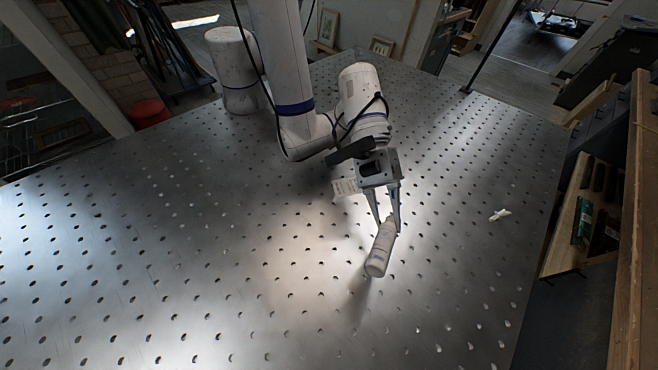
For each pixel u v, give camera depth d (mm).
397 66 1280
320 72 1181
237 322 440
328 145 570
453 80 3017
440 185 702
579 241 982
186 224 573
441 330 447
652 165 777
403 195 668
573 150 1470
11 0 756
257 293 476
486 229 605
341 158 428
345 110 488
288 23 387
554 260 934
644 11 2440
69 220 563
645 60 2050
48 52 887
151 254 518
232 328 433
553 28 3994
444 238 582
